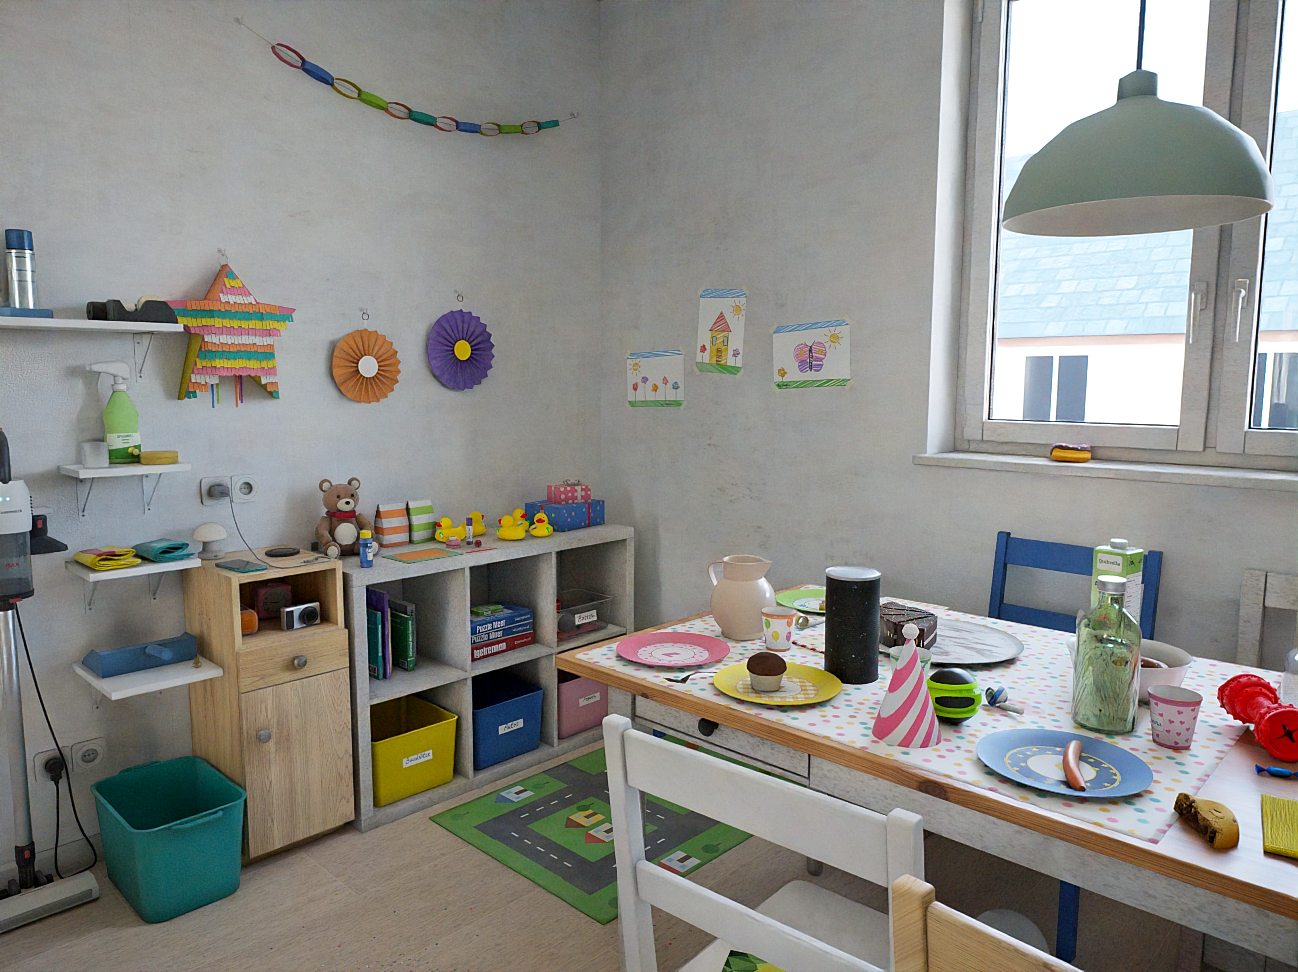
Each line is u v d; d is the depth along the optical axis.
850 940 1.373
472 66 3.093
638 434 3.529
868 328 2.800
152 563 2.308
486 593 3.322
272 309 2.572
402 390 3.001
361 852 2.490
